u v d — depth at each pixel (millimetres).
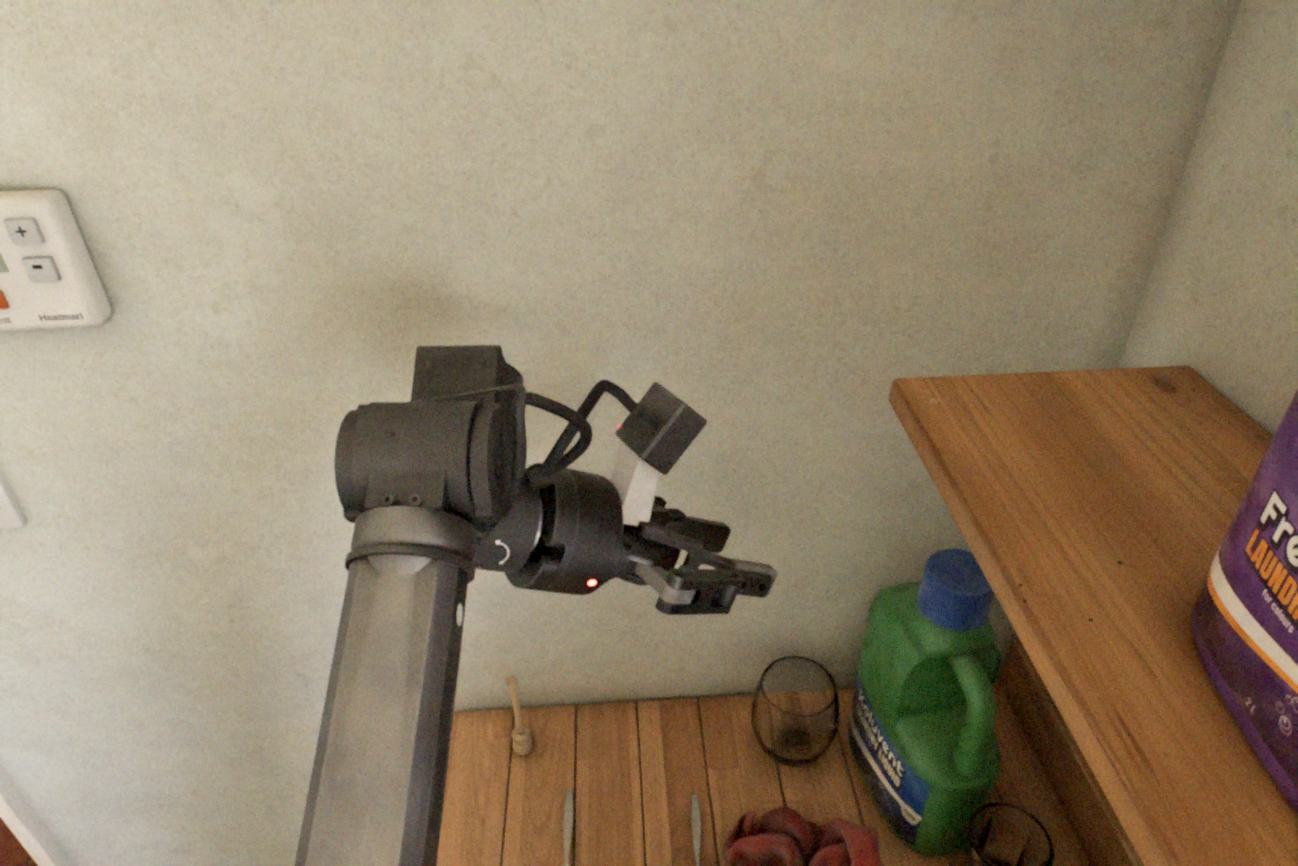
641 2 552
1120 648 411
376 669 343
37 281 602
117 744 936
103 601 817
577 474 503
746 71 579
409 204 617
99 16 539
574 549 478
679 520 587
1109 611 431
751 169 617
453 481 380
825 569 846
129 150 585
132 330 661
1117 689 391
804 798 836
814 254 657
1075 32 577
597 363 700
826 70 581
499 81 574
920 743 739
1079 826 790
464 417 388
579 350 692
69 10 536
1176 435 560
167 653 861
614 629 878
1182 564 459
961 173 627
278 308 657
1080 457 541
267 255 633
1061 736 816
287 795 1005
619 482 520
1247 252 577
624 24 558
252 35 550
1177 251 648
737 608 870
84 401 693
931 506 808
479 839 807
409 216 622
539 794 845
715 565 528
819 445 760
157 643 852
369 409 395
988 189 635
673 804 833
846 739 891
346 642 349
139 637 846
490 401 458
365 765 325
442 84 573
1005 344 712
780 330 692
